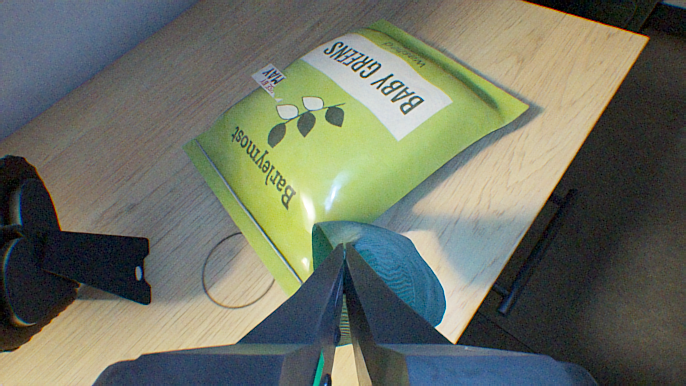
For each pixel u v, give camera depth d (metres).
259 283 0.285
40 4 0.382
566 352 0.864
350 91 0.275
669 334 0.854
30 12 0.379
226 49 0.446
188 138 0.377
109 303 0.294
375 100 0.265
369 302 0.085
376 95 0.267
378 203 0.263
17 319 0.199
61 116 0.424
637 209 1.016
